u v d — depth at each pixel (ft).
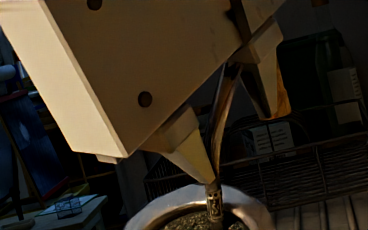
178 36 1.312
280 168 5.233
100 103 1.229
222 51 1.369
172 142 1.343
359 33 7.151
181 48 1.317
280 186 5.100
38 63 1.251
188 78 1.328
